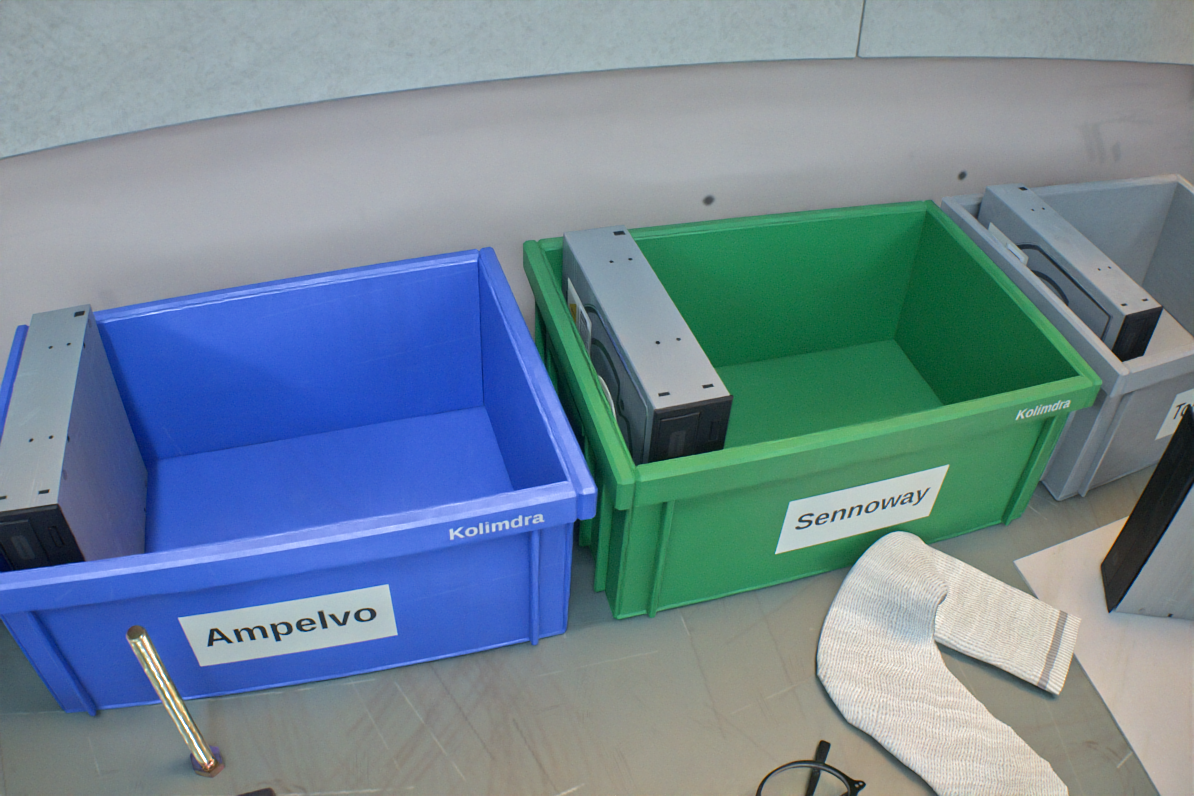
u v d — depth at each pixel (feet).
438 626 1.628
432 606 1.588
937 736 1.476
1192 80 2.510
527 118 2.115
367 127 2.035
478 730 1.578
